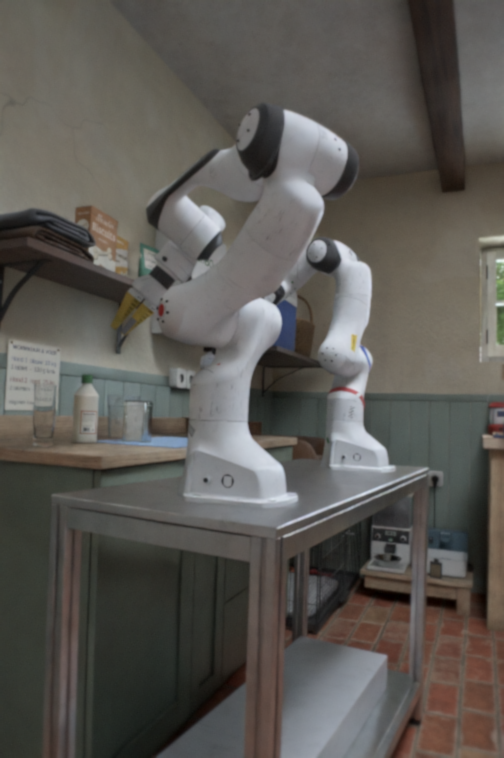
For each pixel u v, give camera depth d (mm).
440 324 3168
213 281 946
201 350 2642
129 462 1230
